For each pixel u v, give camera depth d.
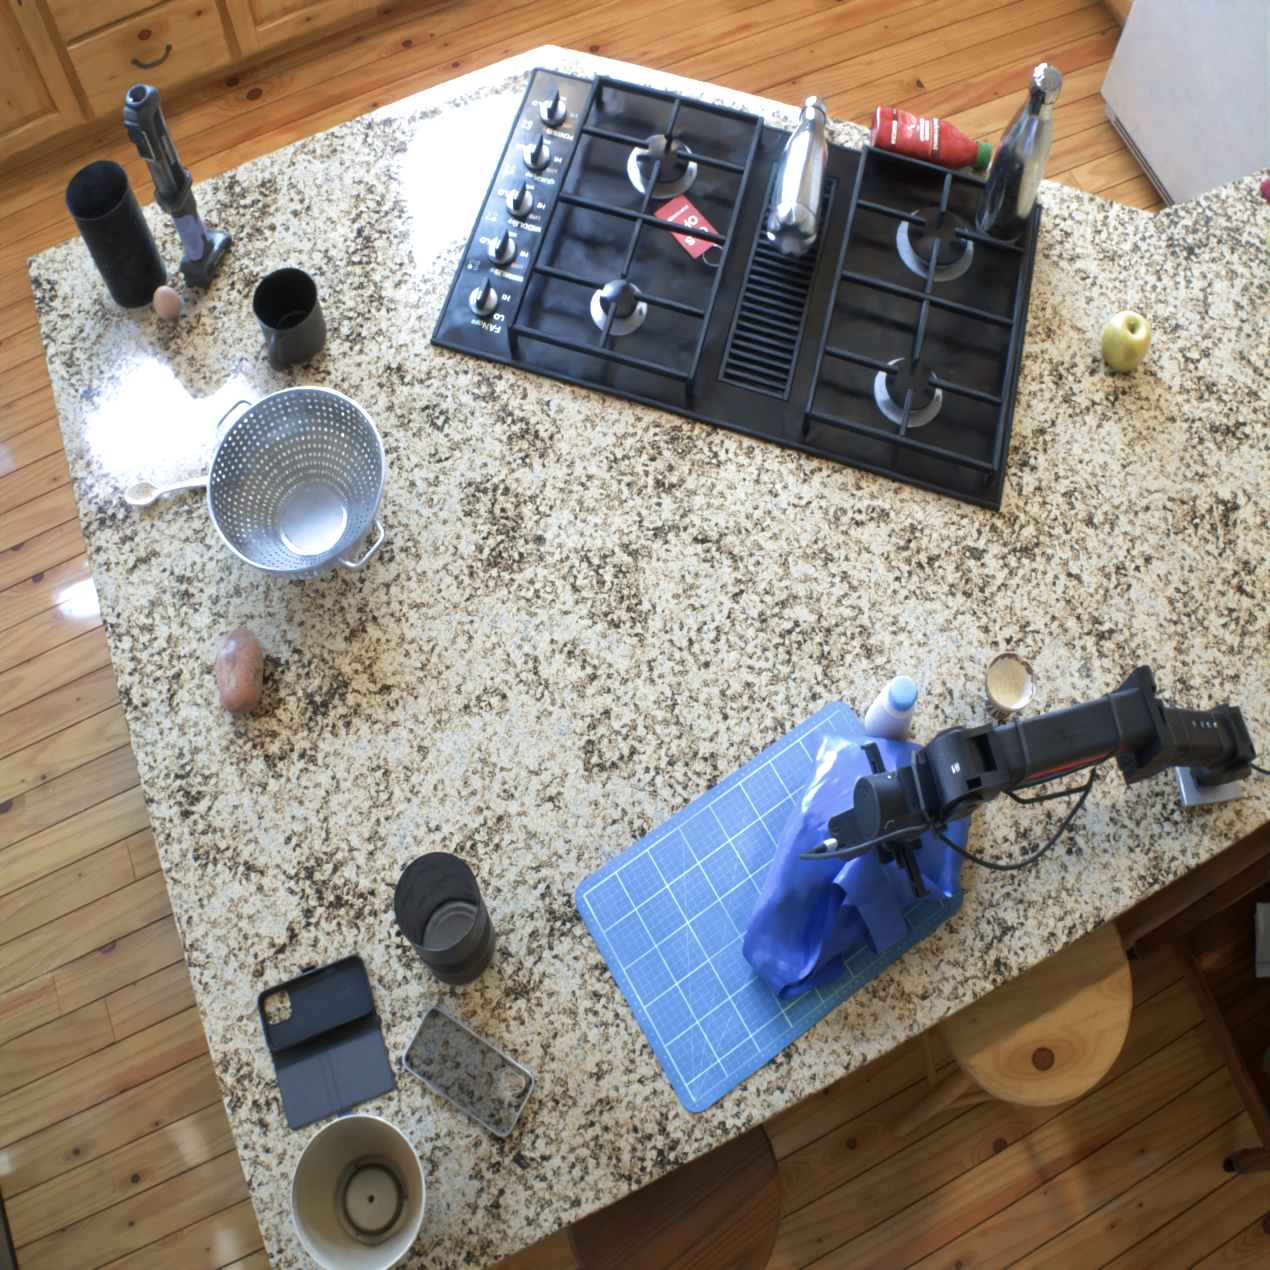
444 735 1.700
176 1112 2.387
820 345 1.863
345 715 1.709
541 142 2.028
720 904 1.618
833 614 1.765
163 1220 2.313
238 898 1.619
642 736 1.701
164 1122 2.379
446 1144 1.512
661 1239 1.763
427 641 1.748
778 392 1.968
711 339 1.918
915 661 1.741
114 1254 2.287
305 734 1.699
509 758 1.689
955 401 1.882
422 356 1.915
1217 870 2.564
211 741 1.695
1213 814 1.662
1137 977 2.487
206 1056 2.427
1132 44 3.004
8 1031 2.435
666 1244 1.760
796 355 1.908
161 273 1.940
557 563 1.791
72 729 2.668
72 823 2.593
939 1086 2.099
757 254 2.061
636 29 3.394
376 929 1.606
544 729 1.704
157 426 1.872
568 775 1.681
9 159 3.114
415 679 1.728
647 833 1.653
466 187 2.033
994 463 1.794
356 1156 1.490
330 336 1.929
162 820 1.655
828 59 3.359
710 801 1.667
